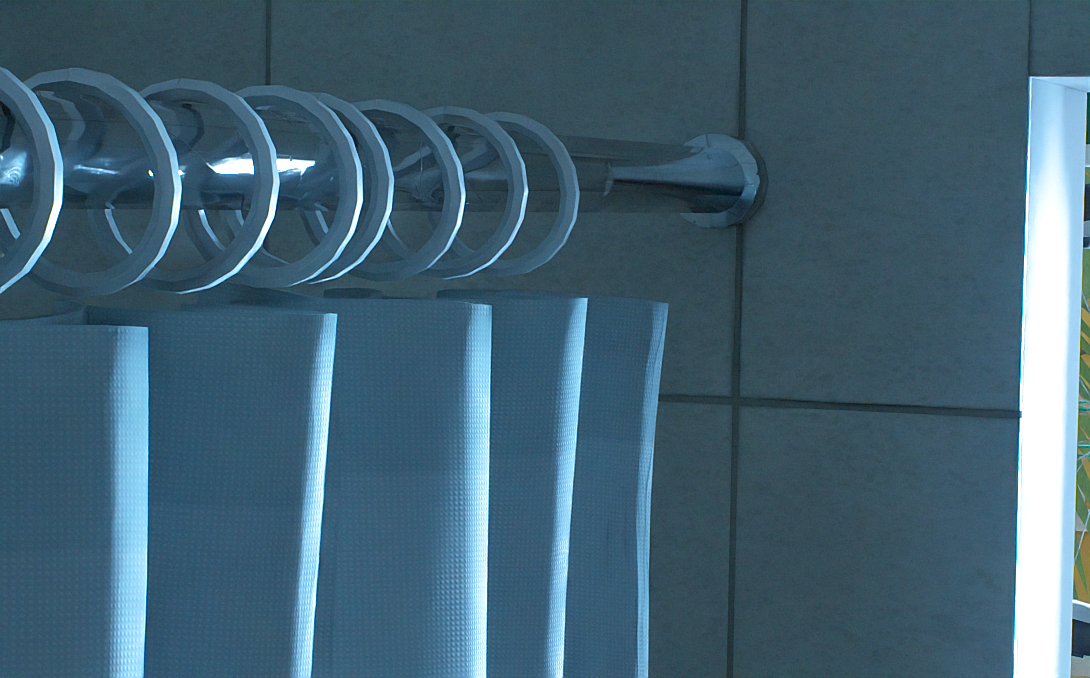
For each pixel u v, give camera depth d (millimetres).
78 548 474
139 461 481
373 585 618
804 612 962
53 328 473
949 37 933
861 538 953
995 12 927
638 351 764
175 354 547
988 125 930
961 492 939
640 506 767
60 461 472
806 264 956
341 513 616
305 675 548
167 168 533
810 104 953
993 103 929
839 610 957
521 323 685
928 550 944
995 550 935
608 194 818
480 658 632
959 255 935
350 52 1022
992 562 935
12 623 470
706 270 971
